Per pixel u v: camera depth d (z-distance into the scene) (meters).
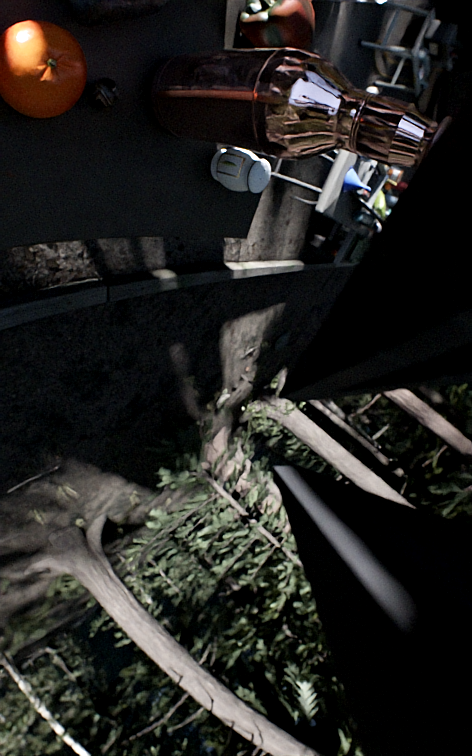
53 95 0.097
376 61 1.354
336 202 1.062
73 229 0.208
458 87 1.650
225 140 0.165
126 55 0.127
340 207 1.136
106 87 0.128
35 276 0.914
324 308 5.643
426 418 4.526
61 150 0.152
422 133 0.091
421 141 0.094
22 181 0.146
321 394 0.061
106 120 0.159
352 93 0.100
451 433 4.275
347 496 0.050
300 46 0.162
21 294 0.900
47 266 0.934
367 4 0.841
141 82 0.152
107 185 0.204
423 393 7.070
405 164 0.112
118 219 0.238
